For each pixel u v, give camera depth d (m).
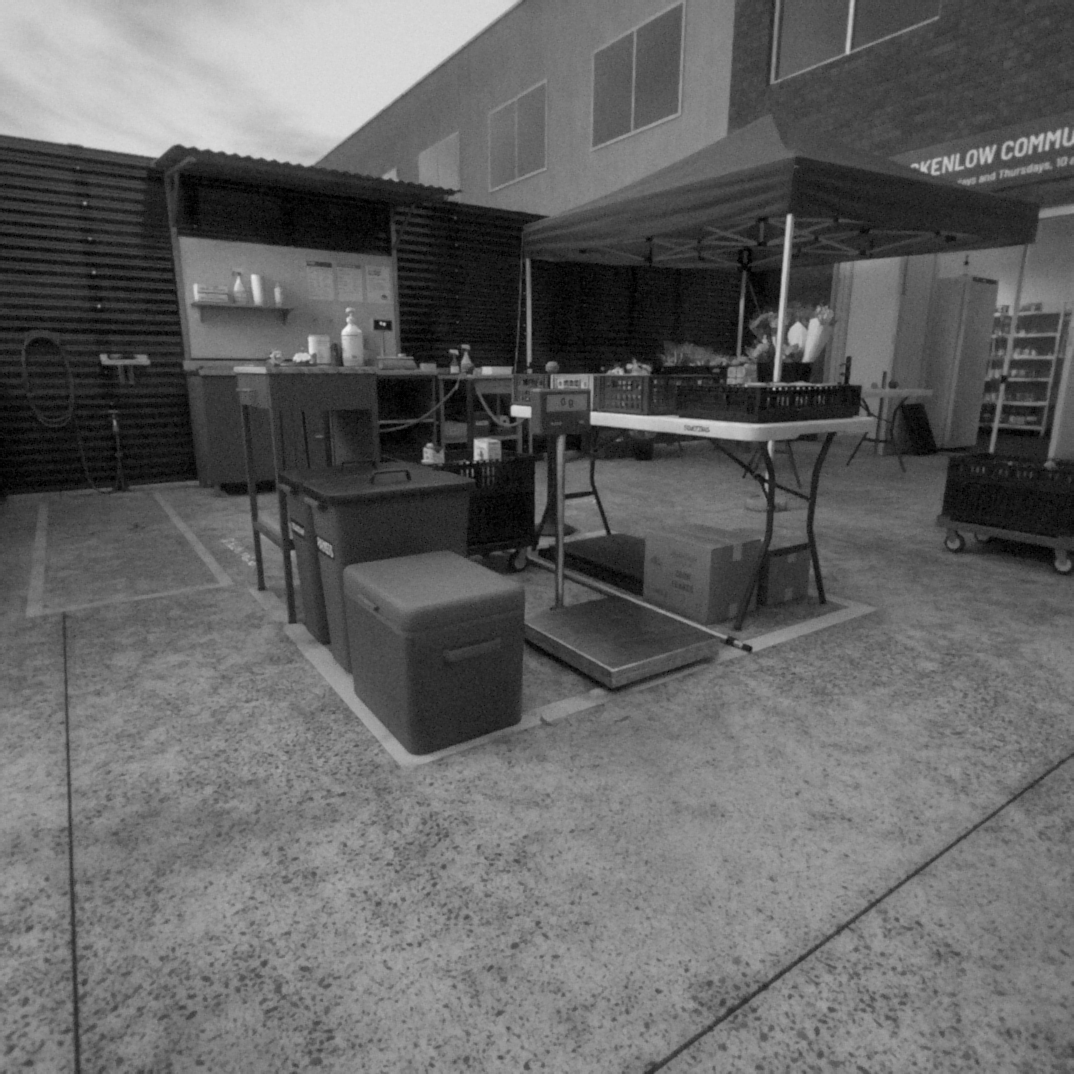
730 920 1.178
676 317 8.108
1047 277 9.675
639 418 2.631
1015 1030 0.983
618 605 2.506
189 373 5.069
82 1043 0.962
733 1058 0.943
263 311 5.521
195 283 5.219
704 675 2.120
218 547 3.621
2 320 4.727
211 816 1.449
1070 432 6.420
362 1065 0.932
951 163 7.183
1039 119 6.517
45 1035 0.973
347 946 1.124
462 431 6.267
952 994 1.040
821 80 8.252
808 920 1.179
